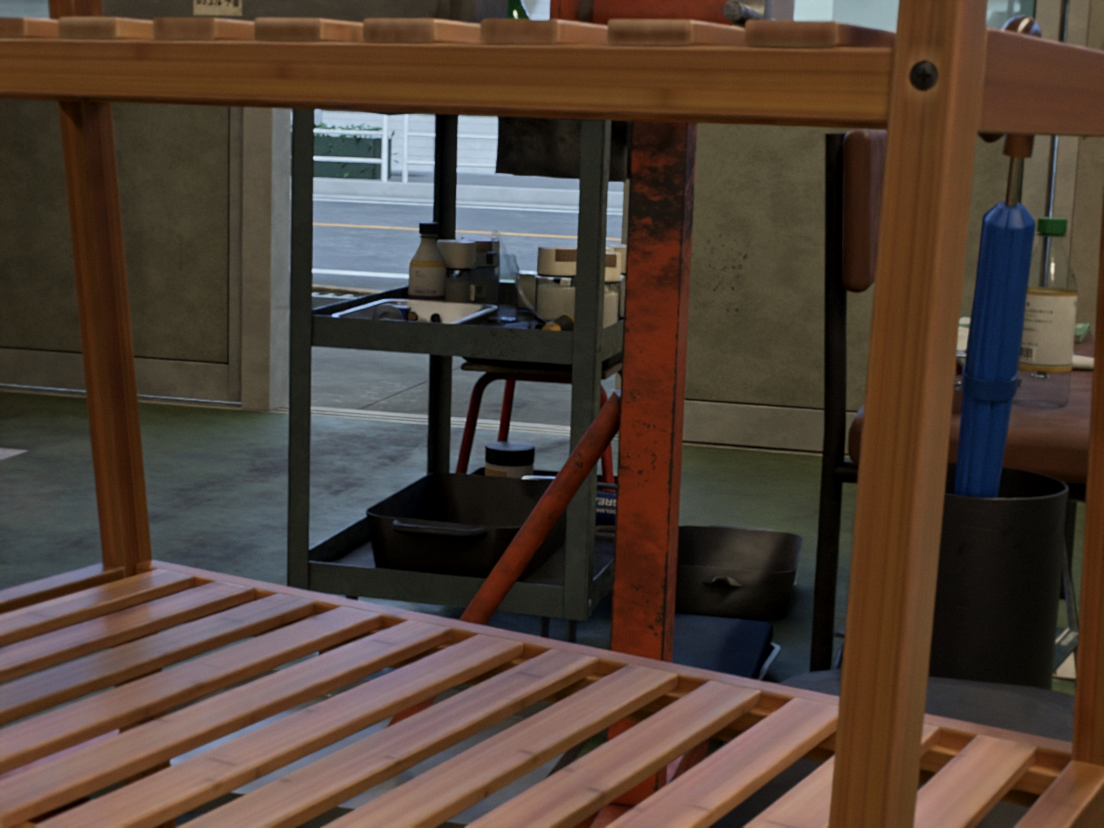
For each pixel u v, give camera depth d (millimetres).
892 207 533
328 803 775
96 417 1122
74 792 777
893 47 583
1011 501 1618
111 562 1147
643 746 848
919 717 560
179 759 1713
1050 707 1393
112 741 830
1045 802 795
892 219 533
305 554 2303
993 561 1626
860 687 547
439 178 2800
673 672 964
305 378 2267
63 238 4581
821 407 4121
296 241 2242
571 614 2225
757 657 2344
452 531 2303
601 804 788
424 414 4490
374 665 968
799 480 3819
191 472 3681
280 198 4415
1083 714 841
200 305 4514
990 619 1635
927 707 1389
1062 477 1844
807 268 4081
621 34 575
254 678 1932
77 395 4589
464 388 4940
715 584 2726
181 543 3082
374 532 2372
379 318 2337
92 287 1097
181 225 4494
